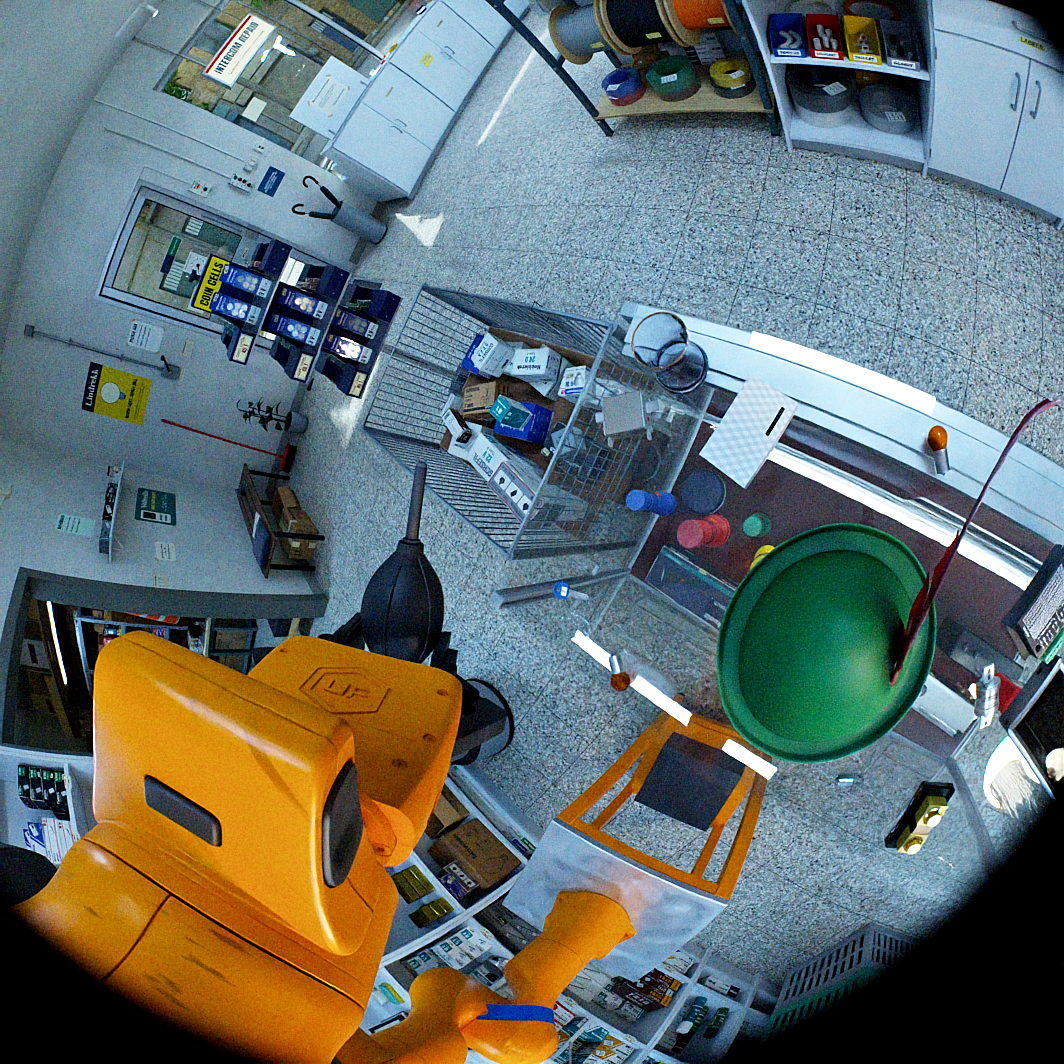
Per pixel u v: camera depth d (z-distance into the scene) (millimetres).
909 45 386
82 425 2270
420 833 95
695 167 1420
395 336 2691
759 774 596
